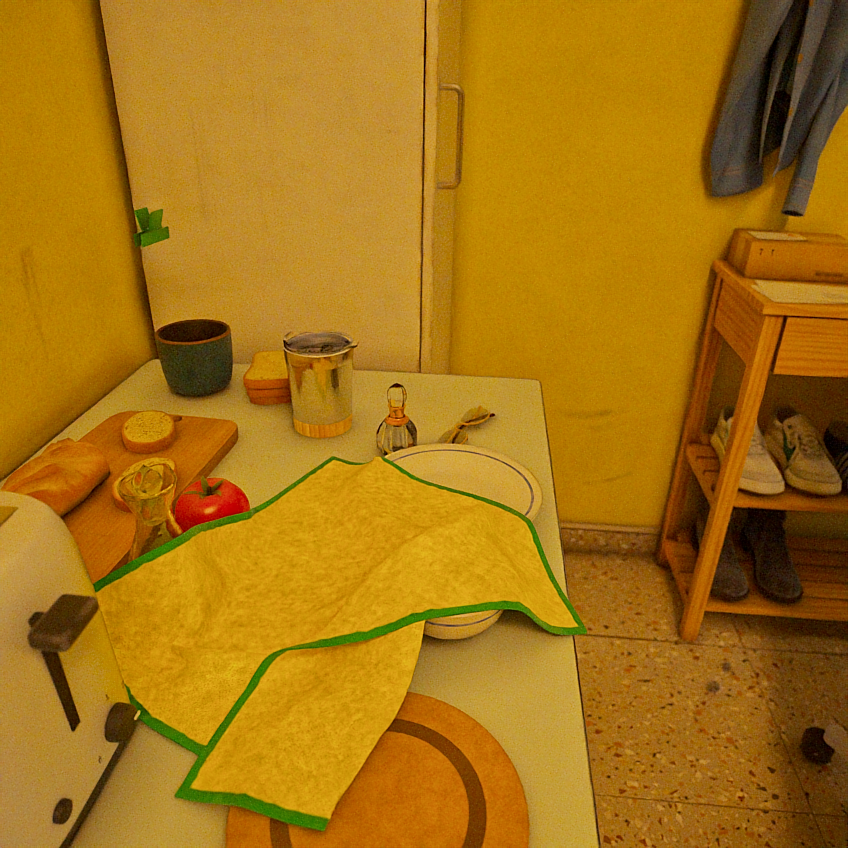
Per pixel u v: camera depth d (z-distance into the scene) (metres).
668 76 1.321
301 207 0.967
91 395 0.940
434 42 0.857
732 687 1.436
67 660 0.375
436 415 0.900
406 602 0.501
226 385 0.951
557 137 1.392
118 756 0.434
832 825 1.165
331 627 0.502
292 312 1.041
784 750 1.299
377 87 0.886
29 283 0.796
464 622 0.500
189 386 0.912
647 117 1.358
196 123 0.928
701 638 1.562
